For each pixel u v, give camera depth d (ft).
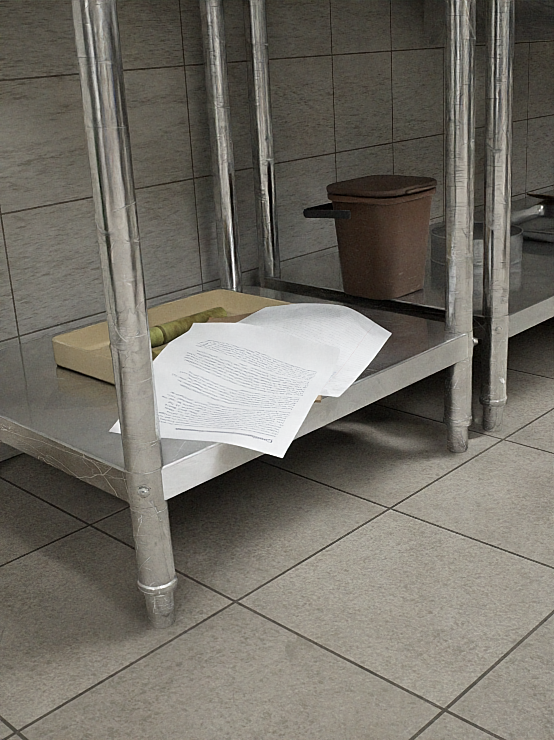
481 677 3.127
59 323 5.132
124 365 3.130
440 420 5.244
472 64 4.178
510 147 4.542
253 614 3.556
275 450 3.470
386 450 4.904
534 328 6.756
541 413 5.257
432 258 6.084
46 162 4.876
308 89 6.174
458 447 4.804
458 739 2.853
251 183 5.970
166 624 3.494
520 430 5.050
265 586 3.736
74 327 5.209
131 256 3.021
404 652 3.281
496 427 5.033
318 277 5.826
